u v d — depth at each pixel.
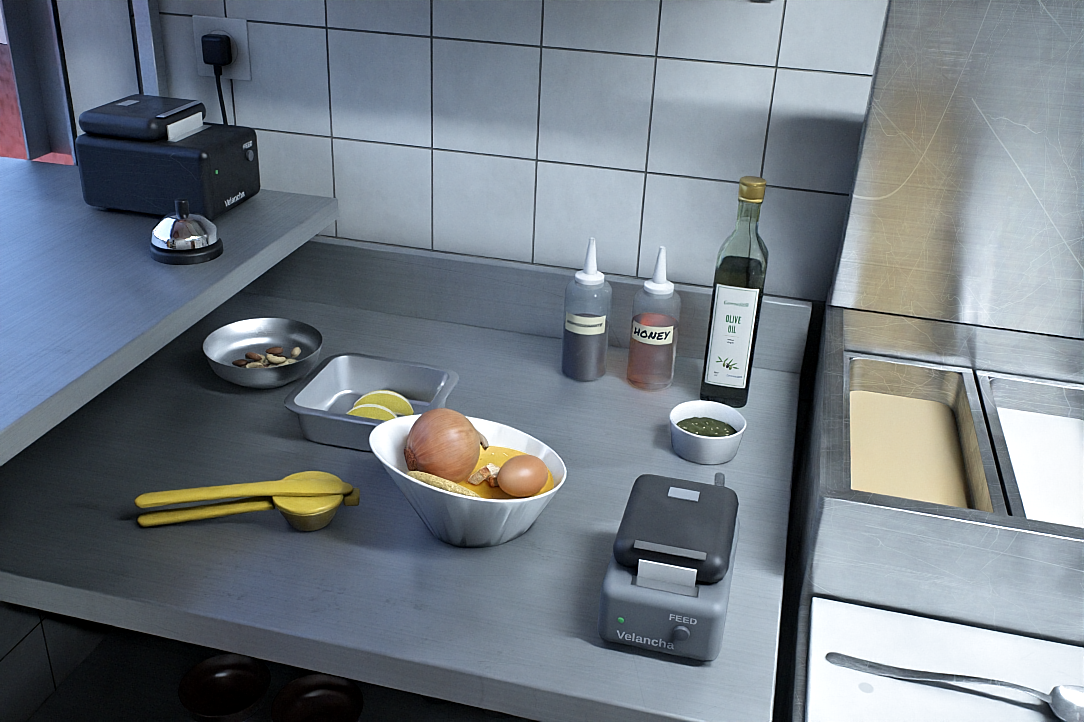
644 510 0.967
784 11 1.284
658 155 1.397
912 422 1.333
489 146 1.451
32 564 1.019
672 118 1.372
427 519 1.049
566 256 1.491
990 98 1.139
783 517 1.142
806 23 1.283
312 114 1.496
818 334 1.447
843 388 1.181
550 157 1.436
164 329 1.107
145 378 1.365
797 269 1.415
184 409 1.298
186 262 1.238
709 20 1.310
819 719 0.880
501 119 1.430
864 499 0.980
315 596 0.994
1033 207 1.214
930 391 1.381
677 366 1.459
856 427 1.315
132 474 1.165
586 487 1.179
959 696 0.911
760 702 0.895
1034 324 1.323
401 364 1.321
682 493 0.992
